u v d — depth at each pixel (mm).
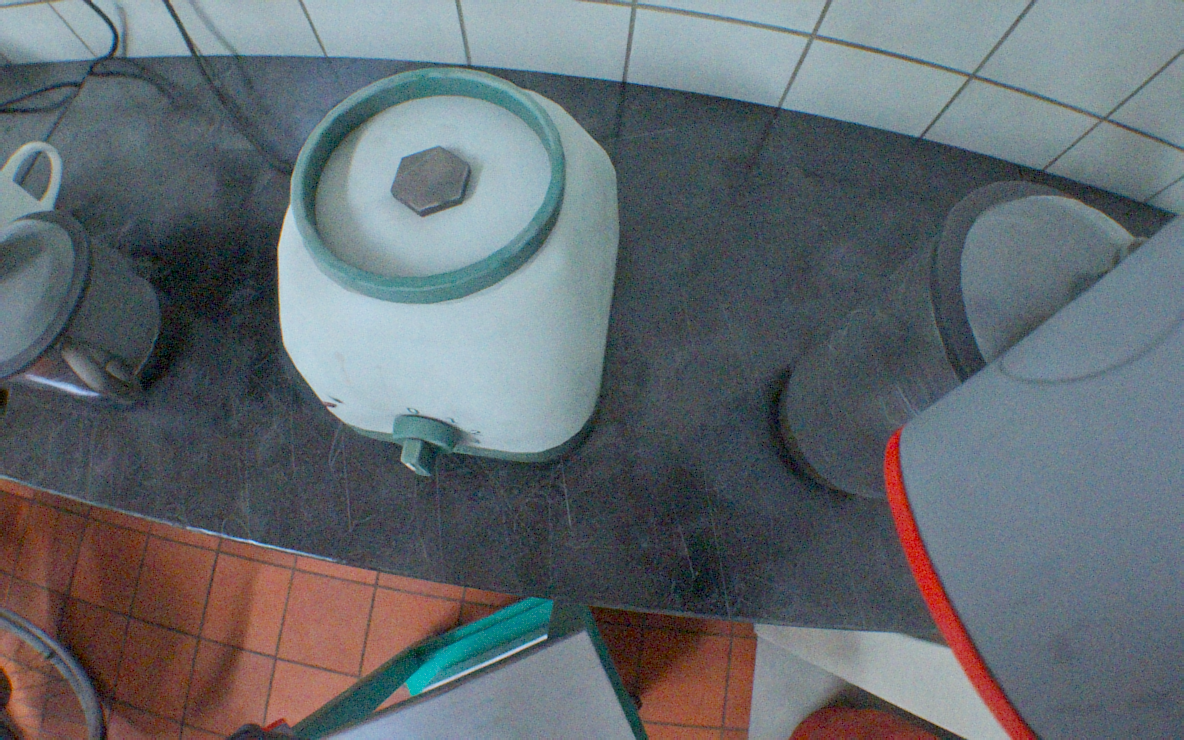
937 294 178
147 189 402
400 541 327
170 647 993
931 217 424
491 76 228
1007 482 66
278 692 983
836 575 331
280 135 423
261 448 341
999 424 72
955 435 79
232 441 341
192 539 1068
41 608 990
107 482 327
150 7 395
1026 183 196
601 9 384
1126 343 58
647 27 394
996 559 64
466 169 222
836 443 279
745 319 385
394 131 234
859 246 410
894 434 100
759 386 369
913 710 529
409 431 254
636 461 349
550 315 221
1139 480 51
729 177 425
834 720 898
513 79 449
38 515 1055
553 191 210
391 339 210
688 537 336
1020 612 60
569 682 396
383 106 235
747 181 424
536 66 447
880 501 347
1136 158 403
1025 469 64
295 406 351
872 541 338
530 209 223
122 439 337
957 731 454
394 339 210
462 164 222
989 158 452
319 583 1058
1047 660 57
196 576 1044
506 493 339
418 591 1065
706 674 1036
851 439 263
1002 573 63
